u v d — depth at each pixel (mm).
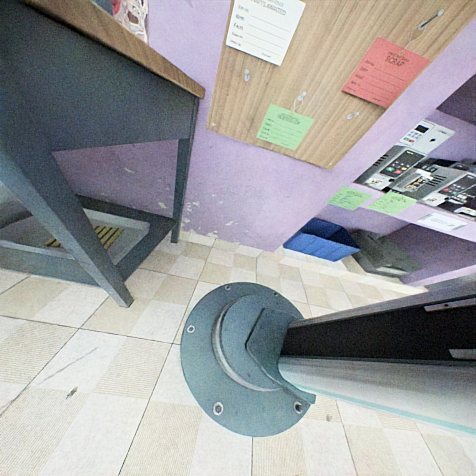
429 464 462
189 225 841
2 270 562
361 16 289
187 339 512
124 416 384
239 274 848
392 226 1213
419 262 1024
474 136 739
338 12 289
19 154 132
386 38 304
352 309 373
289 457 403
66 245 241
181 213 729
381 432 490
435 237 1002
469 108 593
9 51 109
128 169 619
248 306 576
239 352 452
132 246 551
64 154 602
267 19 301
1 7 99
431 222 639
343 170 523
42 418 353
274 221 742
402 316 270
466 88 494
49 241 480
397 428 508
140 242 593
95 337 486
